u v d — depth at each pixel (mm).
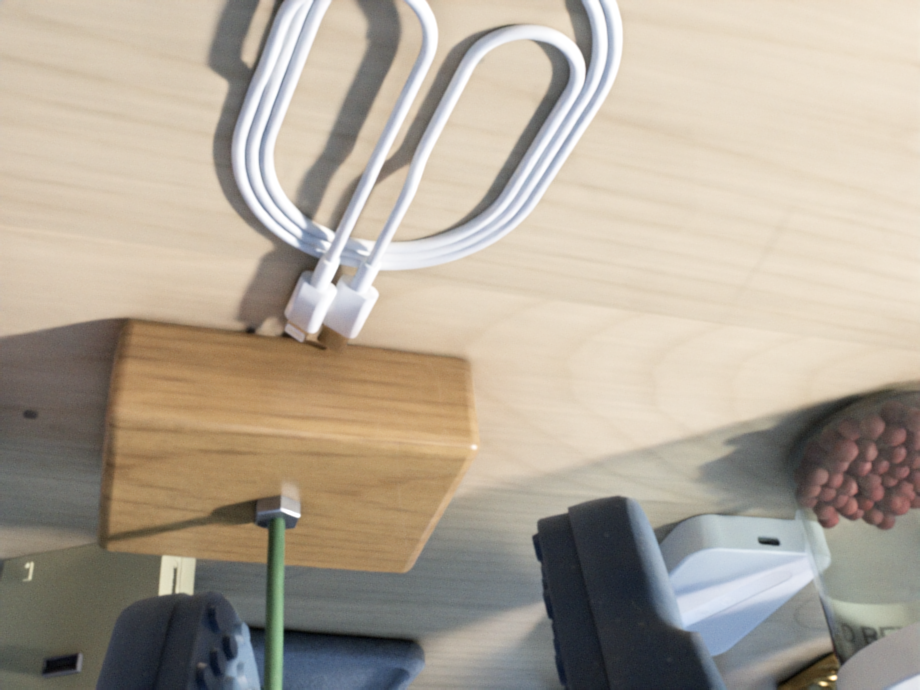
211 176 252
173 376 279
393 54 229
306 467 293
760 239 283
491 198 265
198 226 265
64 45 220
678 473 376
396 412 292
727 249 285
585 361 320
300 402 285
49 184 250
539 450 357
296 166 252
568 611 93
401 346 308
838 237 284
